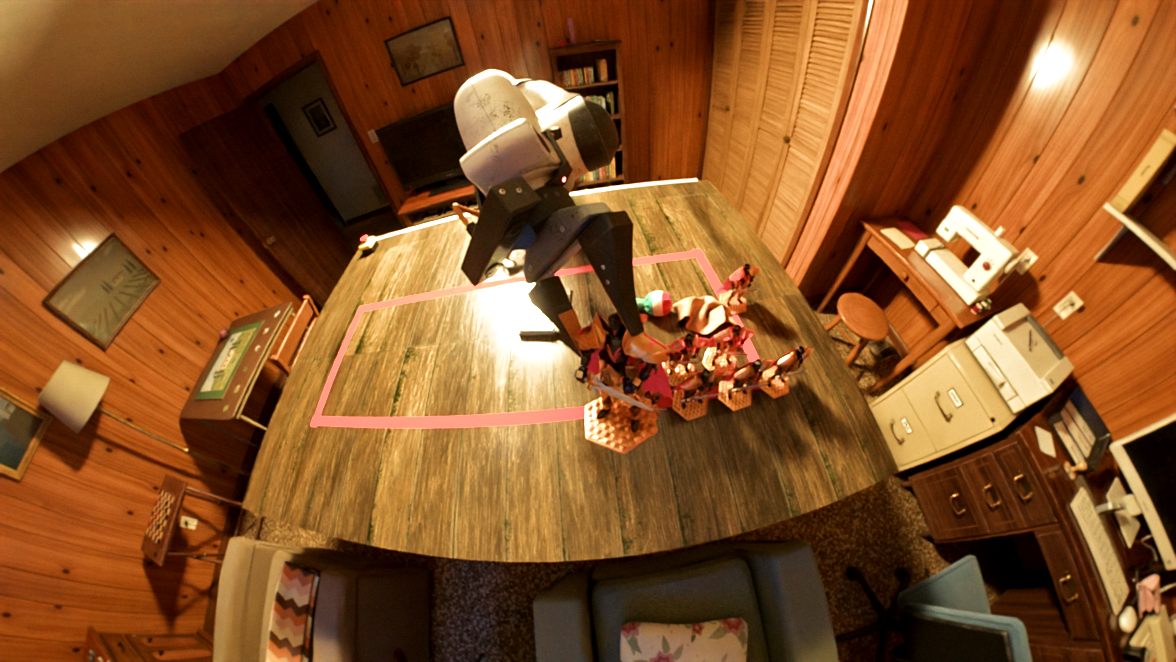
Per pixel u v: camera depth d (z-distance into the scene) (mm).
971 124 596
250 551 673
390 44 1560
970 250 778
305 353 912
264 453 651
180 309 1175
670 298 742
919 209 1042
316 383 809
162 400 963
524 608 960
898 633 489
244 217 1595
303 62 1465
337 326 976
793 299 735
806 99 1112
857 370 1351
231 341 1398
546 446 605
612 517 491
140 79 560
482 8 1501
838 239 1288
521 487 553
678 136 2393
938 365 731
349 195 3514
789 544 563
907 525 767
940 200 894
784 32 1037
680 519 465
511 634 884
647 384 299
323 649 454
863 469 421
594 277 913
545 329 780
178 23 474
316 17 1256
